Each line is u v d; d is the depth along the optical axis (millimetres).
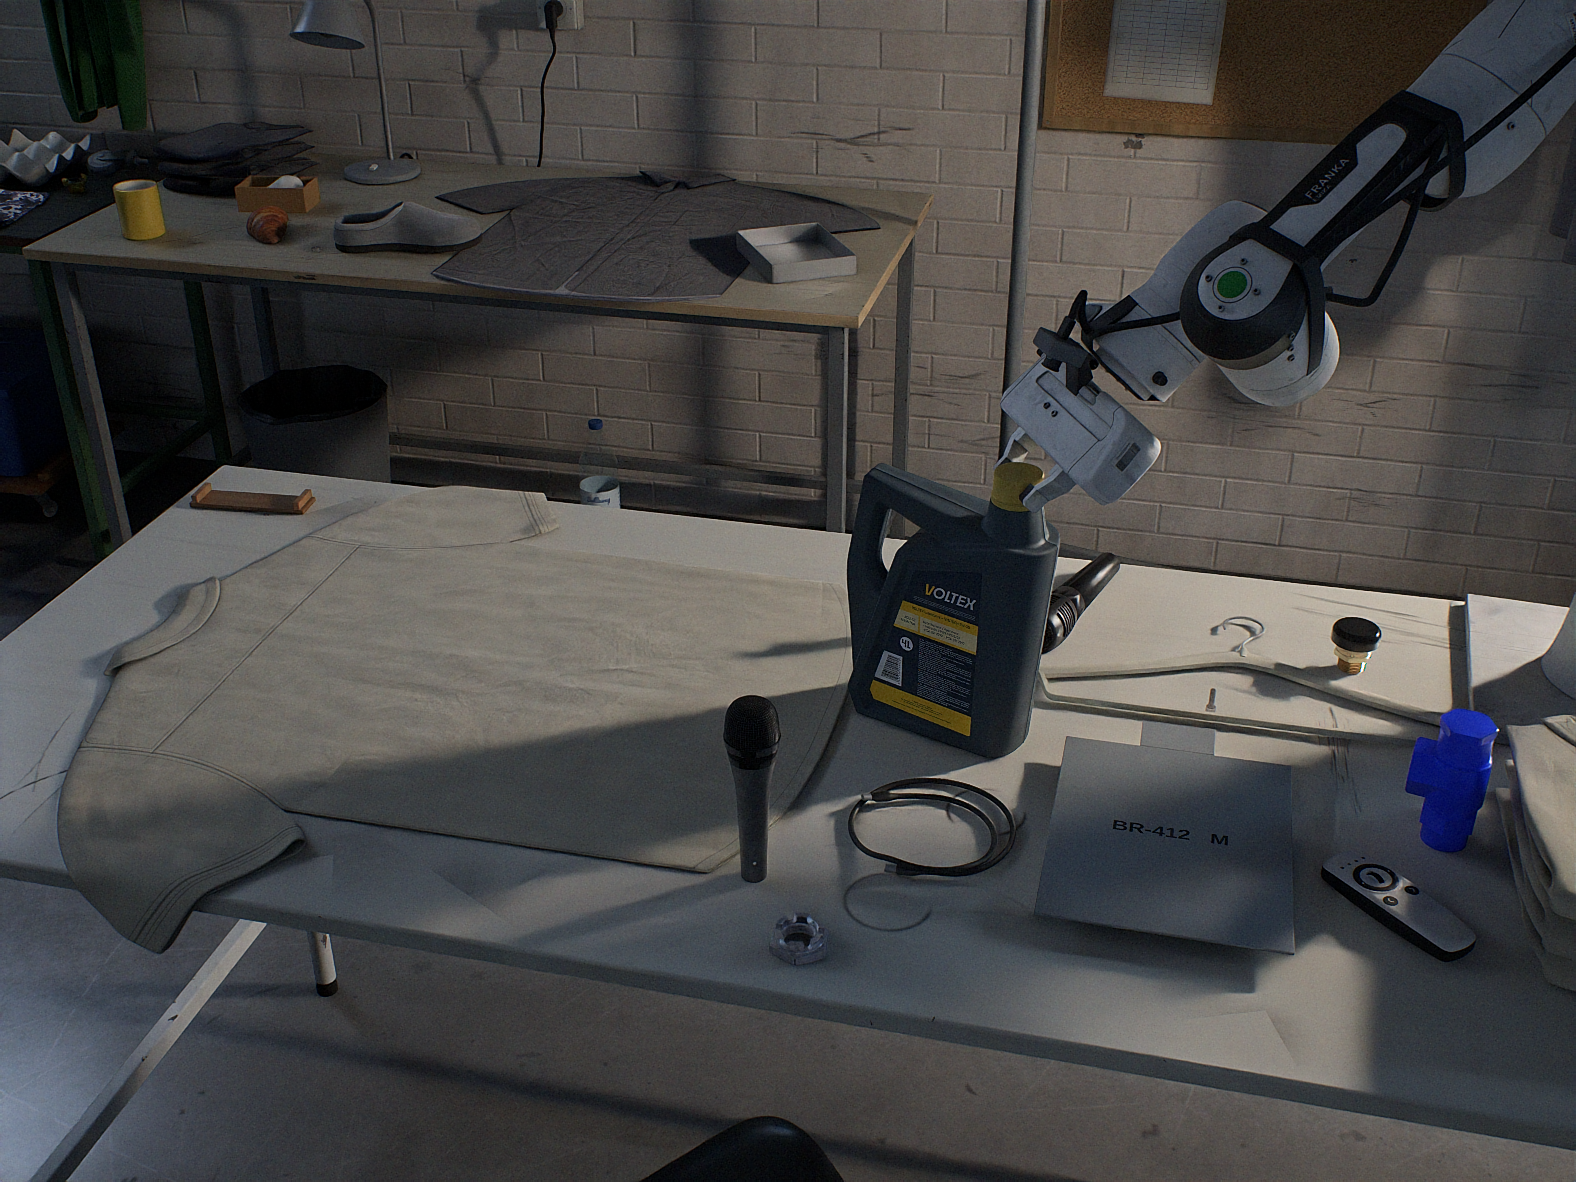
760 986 1362
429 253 3134
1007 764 1630
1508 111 1310
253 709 1713
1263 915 1407
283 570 1970
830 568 1977
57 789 1601
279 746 1655
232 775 1613
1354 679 1761
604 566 1975
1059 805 1541
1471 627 1824
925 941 1409
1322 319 1361
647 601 1903
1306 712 1707
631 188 3488
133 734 1674
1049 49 3305
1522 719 1668
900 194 3456
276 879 1483
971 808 1561
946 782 1597
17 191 3581
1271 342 1335
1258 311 1327
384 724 1688
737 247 3127
